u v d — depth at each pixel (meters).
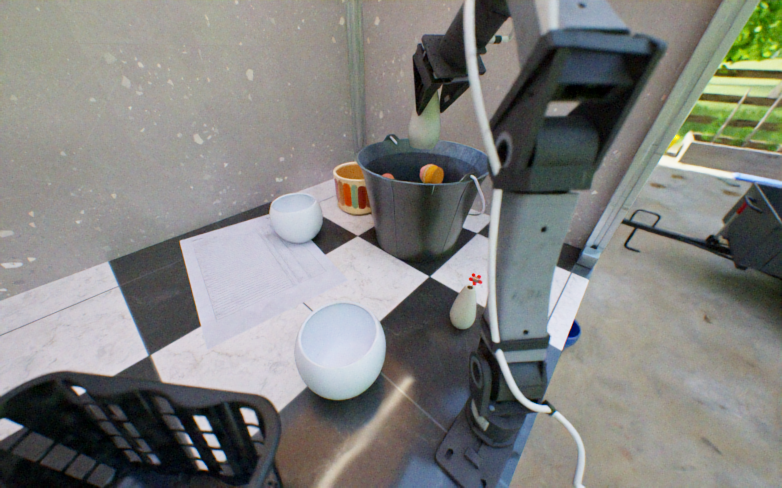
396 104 0.939
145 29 0.566
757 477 1.003
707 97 4.848
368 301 0.578
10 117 0.487
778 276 1.471
